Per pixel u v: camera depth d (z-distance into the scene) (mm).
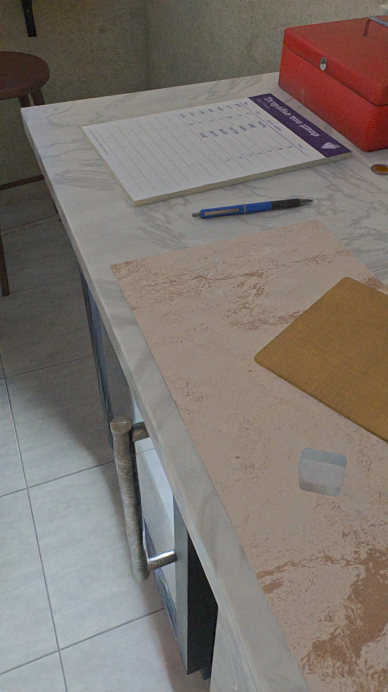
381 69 712
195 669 1014
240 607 326
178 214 626
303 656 306
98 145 727
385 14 919
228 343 477
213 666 700
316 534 355
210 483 384
